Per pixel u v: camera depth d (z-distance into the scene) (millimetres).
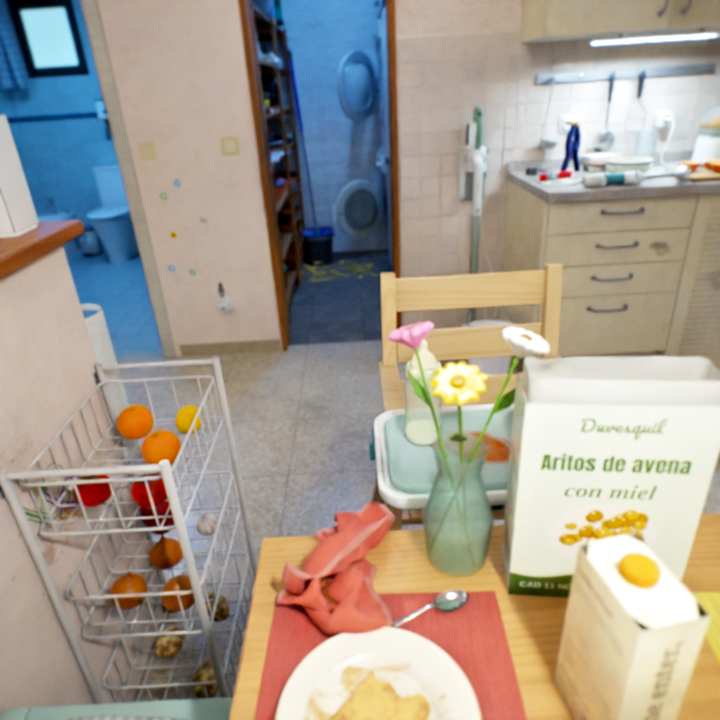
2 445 914
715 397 550
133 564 1387
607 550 474
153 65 2488
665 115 2587
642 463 564
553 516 608
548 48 2484
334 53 4259
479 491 829
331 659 586
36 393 1018
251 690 580
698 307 2441
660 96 2579
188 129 2609
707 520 760
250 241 2852
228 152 2652
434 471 878
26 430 981
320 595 625
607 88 2560
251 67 2483
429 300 1213
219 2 2386
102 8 2389
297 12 4135
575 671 516
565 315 2438
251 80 2506
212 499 2005
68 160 5194
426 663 576
